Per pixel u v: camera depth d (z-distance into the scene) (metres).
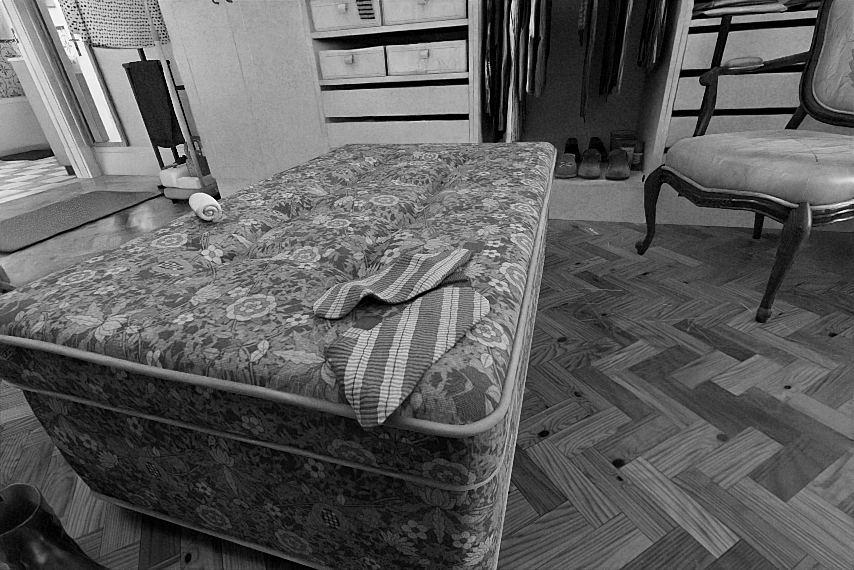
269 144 2.187
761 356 1.050
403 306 0.506
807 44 1.422
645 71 1.797
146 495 0.681
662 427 0.878
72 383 0.553
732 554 0.657
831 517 0.697
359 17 1.806
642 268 1.488
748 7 1.449
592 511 0.731
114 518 0.775
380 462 0.437
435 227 0.725
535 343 1.152
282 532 0.592
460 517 0.459
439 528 0.479
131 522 0.766
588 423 0.899
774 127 1.555
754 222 1.610
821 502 0.720
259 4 1.872
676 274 1.435
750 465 0.789
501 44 1.793
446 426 0.383
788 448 0.816
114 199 2.730
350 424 0.421
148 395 0.511
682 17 1.483
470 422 0.385
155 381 0.493
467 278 0.559
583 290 1.381
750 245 1.593
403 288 0.529
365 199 0.899
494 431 0.395
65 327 0.527
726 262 1.488
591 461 0.818
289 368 0.438
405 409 0.398
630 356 1.080
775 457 0.801
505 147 1.279
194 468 0.583
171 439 0.569
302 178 1.102
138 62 2.551
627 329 1.181
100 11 2.007
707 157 1.210
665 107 1.623
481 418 0.388
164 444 0.578
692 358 1.059
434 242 0.666
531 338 1.069
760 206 1.091
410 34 2.172
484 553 0.503
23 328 0.542
